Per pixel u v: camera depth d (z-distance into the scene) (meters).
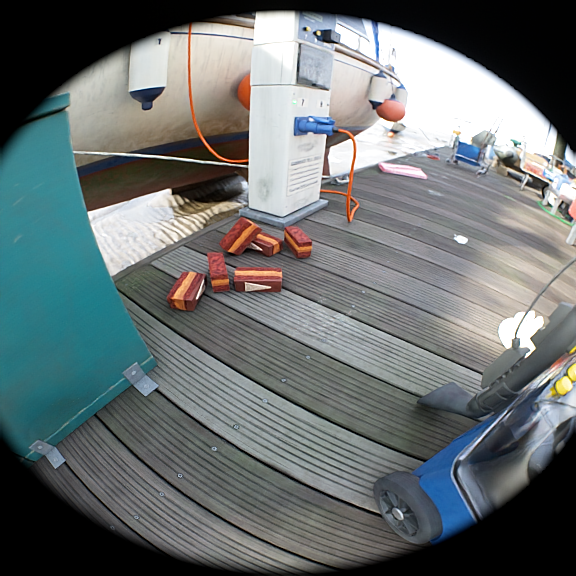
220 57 0.862
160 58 0.599
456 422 0.476
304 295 0.782
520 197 2.258
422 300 0.786
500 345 0.647
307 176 1.067
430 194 1.632
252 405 0.518
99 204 1.584
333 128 0.790
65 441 0.383
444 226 1.230
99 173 1.138
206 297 0.755
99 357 0.422
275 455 0.435
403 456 0.427
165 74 0.684
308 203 1.189
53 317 0.316
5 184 0.177
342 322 0.706
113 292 0.399
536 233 1.408
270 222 1.090
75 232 0.297
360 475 0.401
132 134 1.006
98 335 0.404
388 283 0.841
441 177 2.144
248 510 0.340
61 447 0.369
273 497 0.365
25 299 0.265
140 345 0.502
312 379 0.573
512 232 1.324
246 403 0.521
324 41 0.622
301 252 0.896
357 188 1.542
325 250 0.967
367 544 0.276
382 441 0.457
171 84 0.856
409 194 1.566
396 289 0.820
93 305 0.374
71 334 0.354
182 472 0.389
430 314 0.740
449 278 0.884
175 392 0.526
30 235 0.240
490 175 2.999
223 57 0.871
